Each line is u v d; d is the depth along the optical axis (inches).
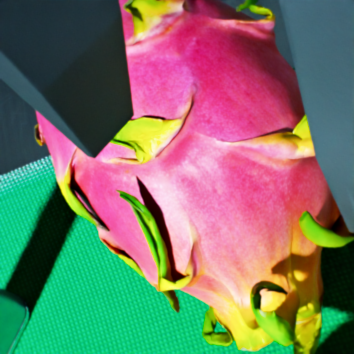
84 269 10.24
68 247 10.42
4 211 10.91
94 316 9.98
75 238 10.44
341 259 9.32
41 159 11.04
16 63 3.91
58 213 10.65
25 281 10.43
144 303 9.85
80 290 10.16
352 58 2.43
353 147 2.89
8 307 9.72
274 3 10.88
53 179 10.86
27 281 10.42
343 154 2.97
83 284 10.17
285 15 2.41
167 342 9.59
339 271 9.27
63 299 10.18
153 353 9.59
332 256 9.36
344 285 9.20
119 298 9.96
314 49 2.49
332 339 9.03
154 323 9.72
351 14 2.25
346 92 2.60
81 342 9.91
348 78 2.53
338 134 2.86
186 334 9.55
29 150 11.22
